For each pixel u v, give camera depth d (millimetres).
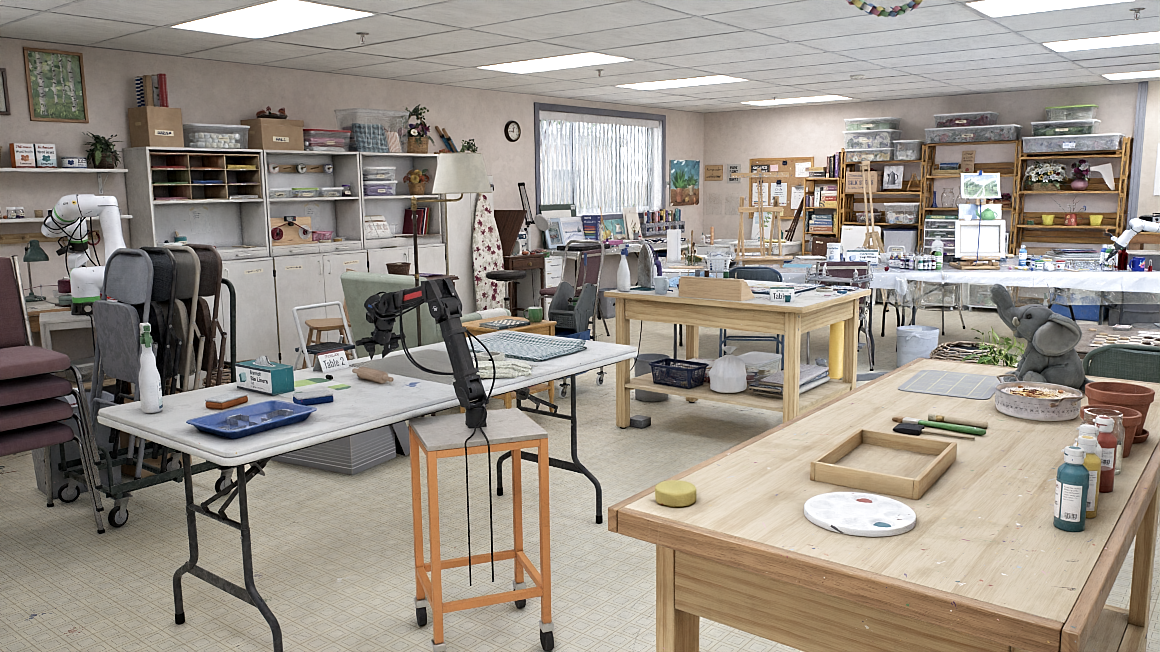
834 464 1676
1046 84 8719
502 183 8814
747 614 1420
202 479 4325
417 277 4962
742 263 7055
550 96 9237
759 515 1439
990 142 9268
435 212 7772
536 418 5382
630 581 3151
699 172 11667
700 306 4691
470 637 2773
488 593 3072
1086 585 1175
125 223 5994
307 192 6791
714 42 5860
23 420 3391
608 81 7992
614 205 10549
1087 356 3379
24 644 2766
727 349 4825
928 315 9317
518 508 2906
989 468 1659
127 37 5413
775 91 9068
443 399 2815
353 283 5569
